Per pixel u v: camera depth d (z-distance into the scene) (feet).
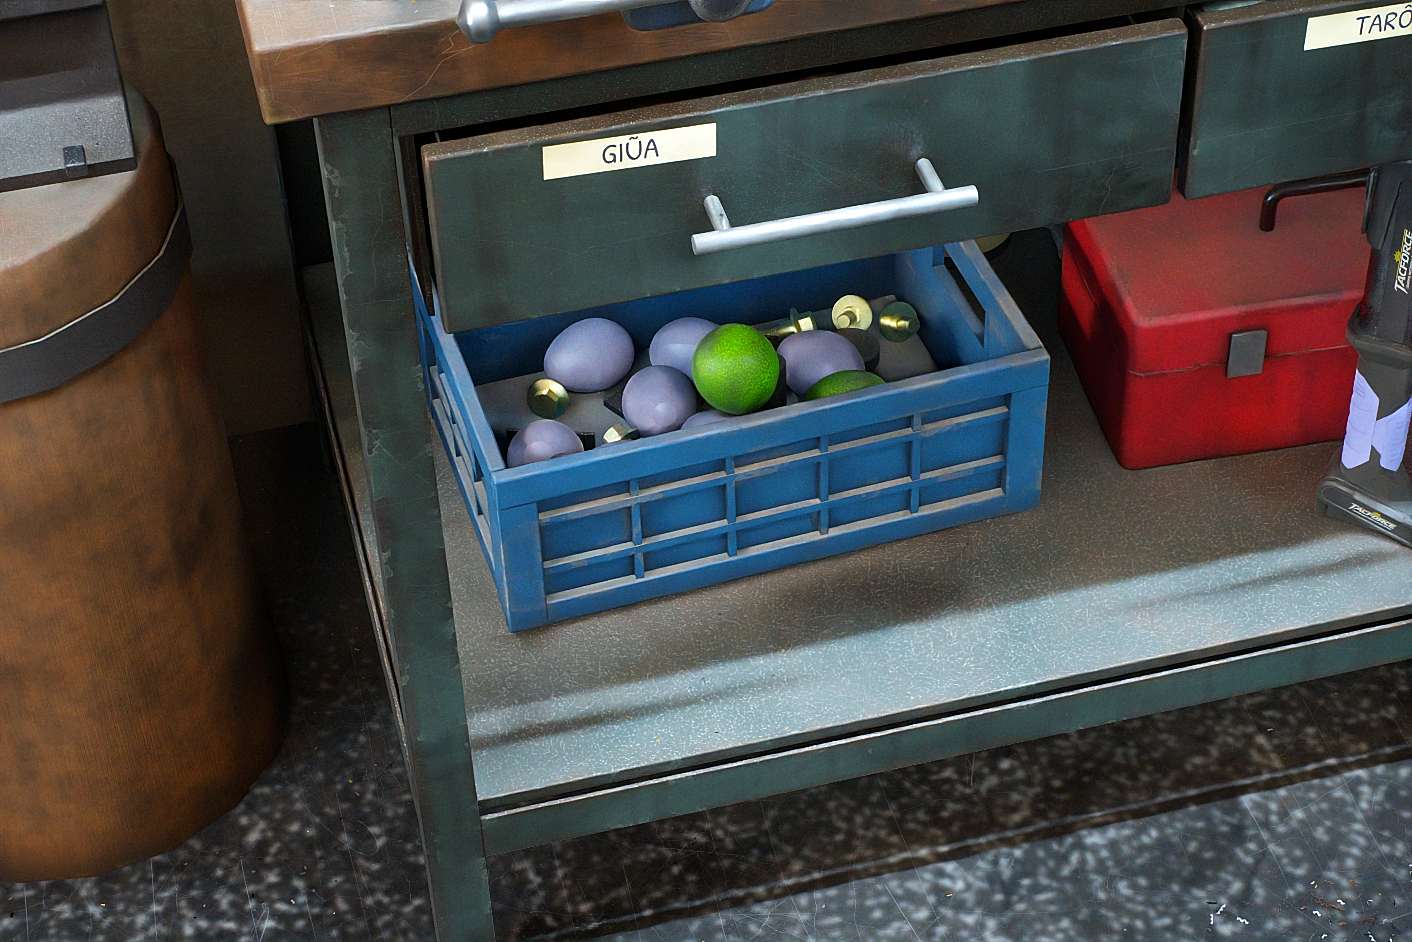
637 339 7.277
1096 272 6.872
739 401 6.636
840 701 6.350
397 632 5.722
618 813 6.273
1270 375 6.783
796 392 7.040
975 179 5.251
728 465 6.388
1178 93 5.241
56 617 6.381
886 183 5.202
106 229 5.923
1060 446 7.009
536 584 6.426
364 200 4.995
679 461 6.309
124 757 6.740
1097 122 5.237
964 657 6.447
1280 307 6.645
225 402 8.121
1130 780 7.063
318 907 6.822
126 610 6.480
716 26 4.826
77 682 6.529
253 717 7.074
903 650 6.470
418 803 6.130
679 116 4.983
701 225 5.155
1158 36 5.141
